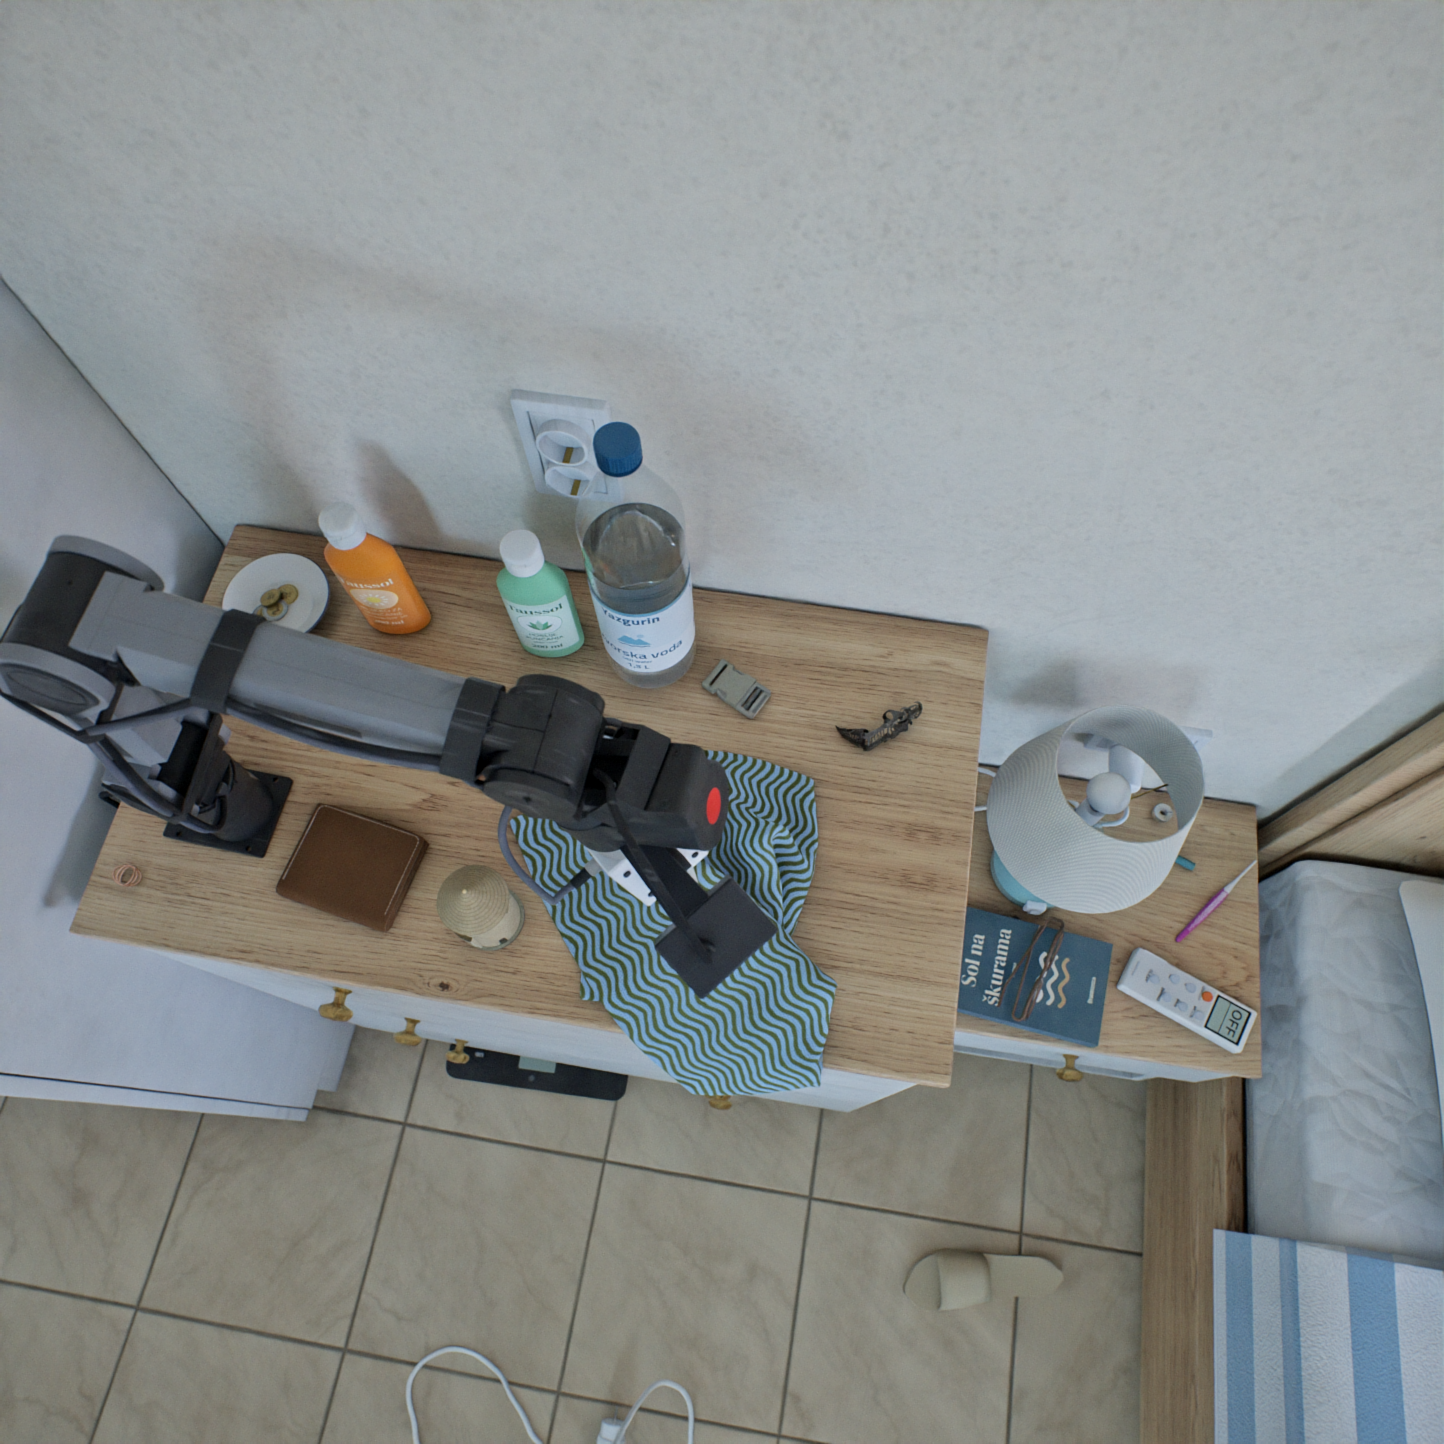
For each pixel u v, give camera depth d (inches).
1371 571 33.22
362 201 26.16
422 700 22.99
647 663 37.21
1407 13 18.42
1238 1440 45.76
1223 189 22.01
